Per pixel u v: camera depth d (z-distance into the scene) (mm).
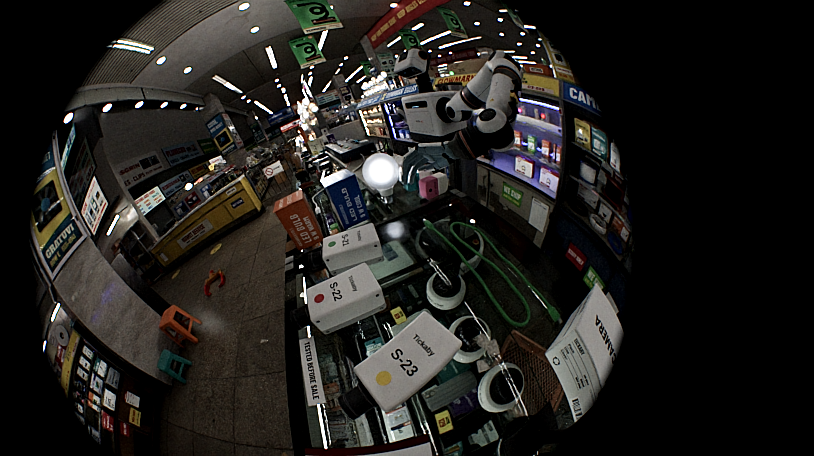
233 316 1795
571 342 55
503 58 116
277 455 652
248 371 1230
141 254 3793
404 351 165
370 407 147
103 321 745
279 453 664
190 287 2779
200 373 1314
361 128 3492
